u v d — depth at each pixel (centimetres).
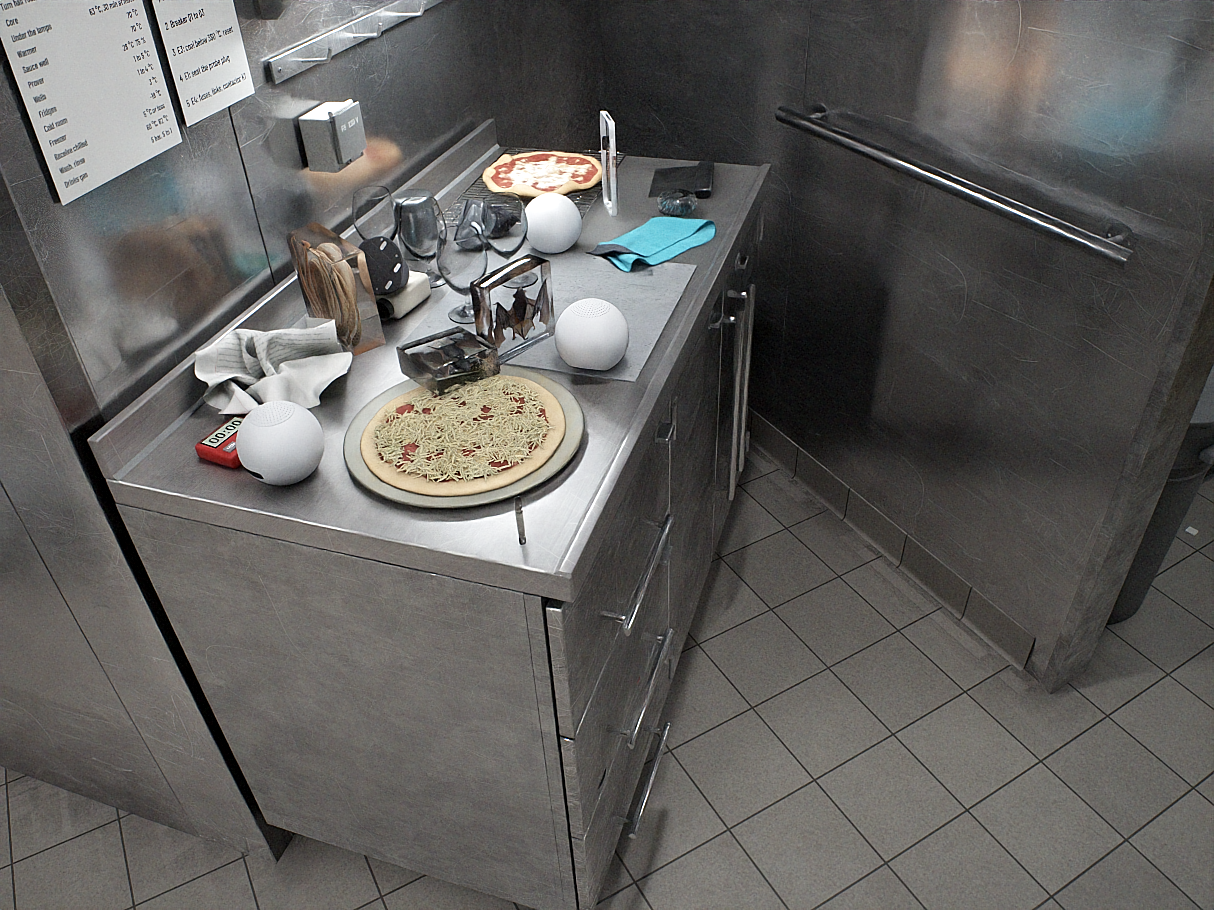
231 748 145.7
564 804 123.6
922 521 209.5
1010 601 192.5
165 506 111.6
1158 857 160.3
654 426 121.5
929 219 178.1
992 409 179.9
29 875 165.6
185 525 112.7
